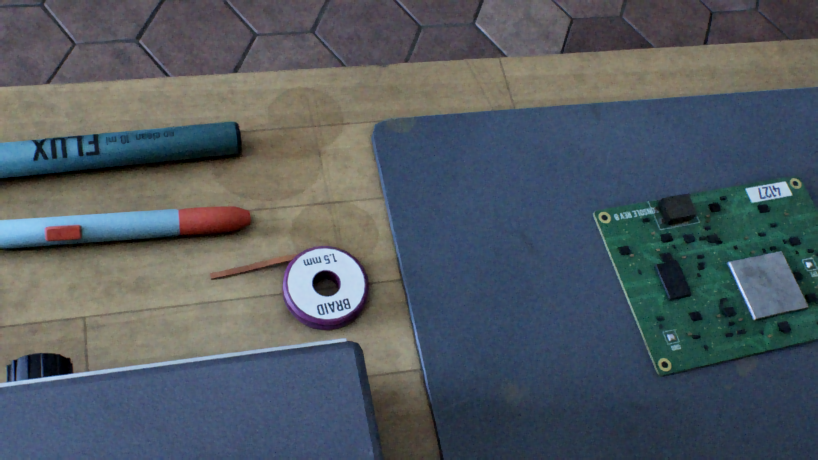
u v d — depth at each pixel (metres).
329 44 1.472
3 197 0.394
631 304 0.417
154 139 0.402
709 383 0.408
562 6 1.597
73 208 0.397
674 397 0.402
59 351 0.368
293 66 1.440
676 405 0.400
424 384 0.388
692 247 0.437
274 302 0.393
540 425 0.385
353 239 0.414
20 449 0.290
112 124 0.420
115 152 0.398
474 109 0.458
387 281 0.407
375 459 0.307
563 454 0.381
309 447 0.305
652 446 0.390
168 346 0.377
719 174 0.462
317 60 1.453
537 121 0.458
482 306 0.406
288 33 1.471
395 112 0.449
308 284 0.391
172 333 0.380
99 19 1.418
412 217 0.421
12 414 0.294
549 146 0.452
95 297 0.381
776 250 0.445
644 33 1.599
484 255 0.418
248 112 0.435
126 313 0.380
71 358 0.368
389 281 0.407
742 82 0.497
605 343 0.408
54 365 0.326
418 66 0.465
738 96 0.488
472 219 0.426
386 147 0.436
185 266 0.394
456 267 0.413
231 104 0.435
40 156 0.390
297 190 0.420
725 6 1.664
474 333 0.399
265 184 0.419
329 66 1.452
